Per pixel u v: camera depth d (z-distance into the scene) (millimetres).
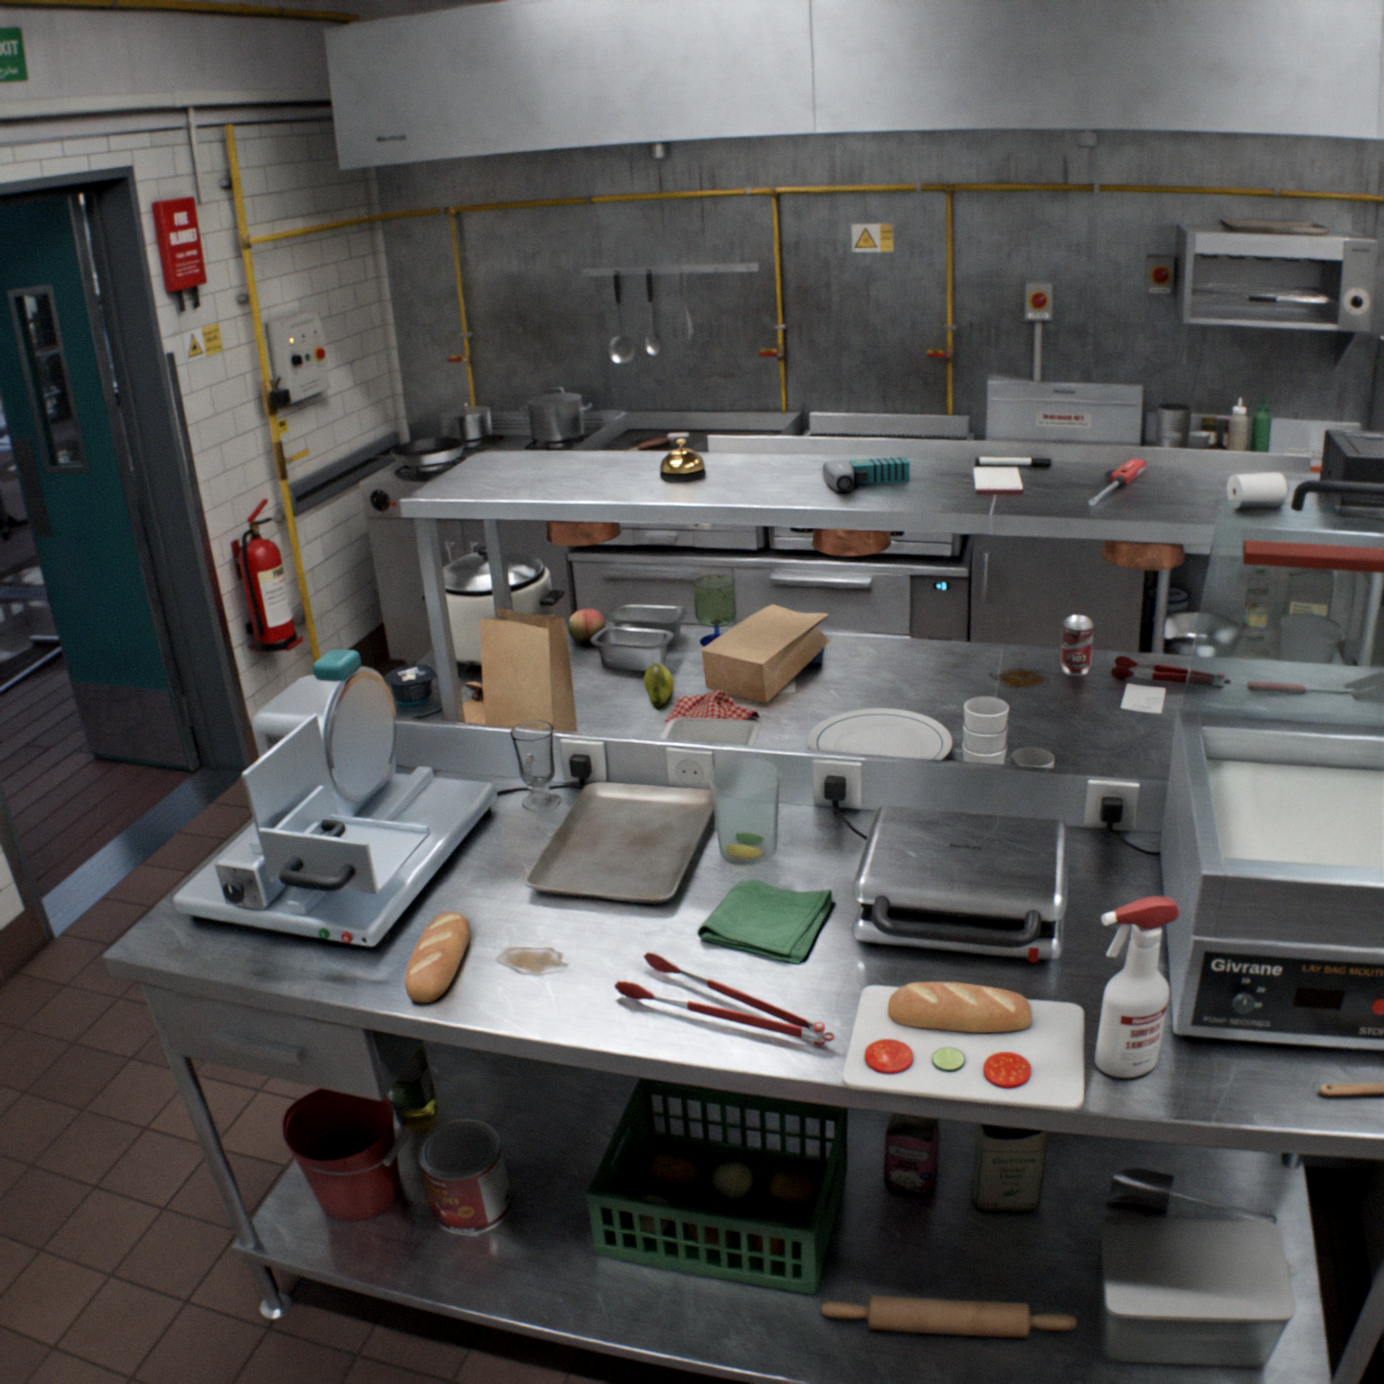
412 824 1897
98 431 3800
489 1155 2141
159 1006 1835
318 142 4369
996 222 4172
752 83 3275
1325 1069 1444
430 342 4949
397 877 1903
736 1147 2282
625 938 1814
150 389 3731
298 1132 2214
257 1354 2115
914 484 2055
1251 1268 1785
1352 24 2777
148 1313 2194
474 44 3422
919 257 4298
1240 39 2879
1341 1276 2109
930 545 4005
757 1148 2275
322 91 4269
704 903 1885
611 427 4667
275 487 4344
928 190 4155
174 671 4176
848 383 4567
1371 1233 2069
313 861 1757
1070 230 4113
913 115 3200
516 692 2303
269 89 3965
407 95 3540
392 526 4517
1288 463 2039
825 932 1799
